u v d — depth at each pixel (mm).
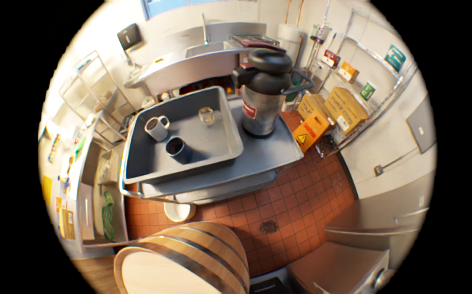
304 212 1086
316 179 1249
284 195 1190
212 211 1130
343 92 783
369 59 421
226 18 942
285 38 1088
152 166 456
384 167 590
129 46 707
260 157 478
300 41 1087
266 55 230
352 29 365
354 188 1074
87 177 698
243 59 1137
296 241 942
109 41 454
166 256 226
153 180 372
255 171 452
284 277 661
